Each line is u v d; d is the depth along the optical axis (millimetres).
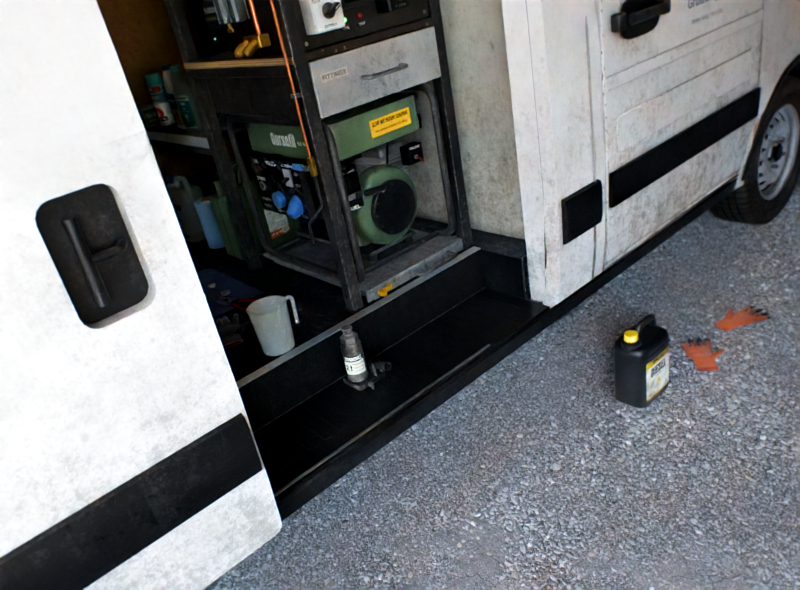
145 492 1168
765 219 3130
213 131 2205
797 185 3550
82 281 1062
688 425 2088
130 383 1118
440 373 1890
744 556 1642
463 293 2242
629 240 2297
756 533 1698
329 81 1737
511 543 1809
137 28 2839
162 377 1154
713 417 2105
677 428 2079
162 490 1190
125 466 1147
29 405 1020
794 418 2037
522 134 1933
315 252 2354
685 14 2162
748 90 2601
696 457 1969
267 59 1744
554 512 1878
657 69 2127
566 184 1954
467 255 2206
